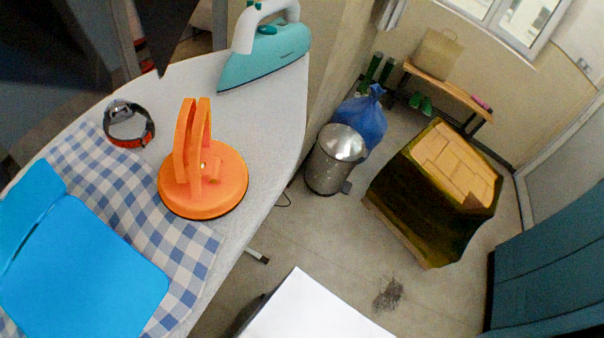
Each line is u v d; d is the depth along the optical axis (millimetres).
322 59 706
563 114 1283
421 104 2090
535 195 1521
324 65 718
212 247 239
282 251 1117
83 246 172
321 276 1076
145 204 250
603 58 745
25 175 211
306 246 1155
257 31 405
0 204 175
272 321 332
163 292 192
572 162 1159
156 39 54
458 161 1087
